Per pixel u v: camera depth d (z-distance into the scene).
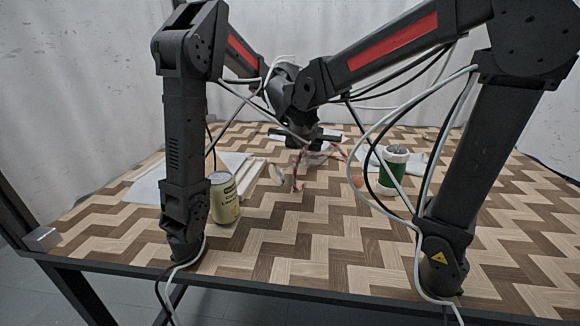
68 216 0.568
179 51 0.324
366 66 0.310
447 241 0.329
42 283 1.294
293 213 0.560
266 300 1.184
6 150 0.467
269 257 0.450
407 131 0.993
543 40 0.197
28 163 0.501
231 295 1.211
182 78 0.342
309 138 0.486
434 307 0.372
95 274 1.337
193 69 0.346
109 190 0.662
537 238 0.477
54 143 0.565
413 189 0.636
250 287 0.437
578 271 0.411
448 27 0.241
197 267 0.434
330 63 0.341
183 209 0.390
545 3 0.189
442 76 0.961
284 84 0.417
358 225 0.520
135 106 0.773
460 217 0.310
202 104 0.378
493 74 0.234
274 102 0.436
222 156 0.784
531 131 0.779
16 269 1.377
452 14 0.235
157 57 0.347
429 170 0.299
